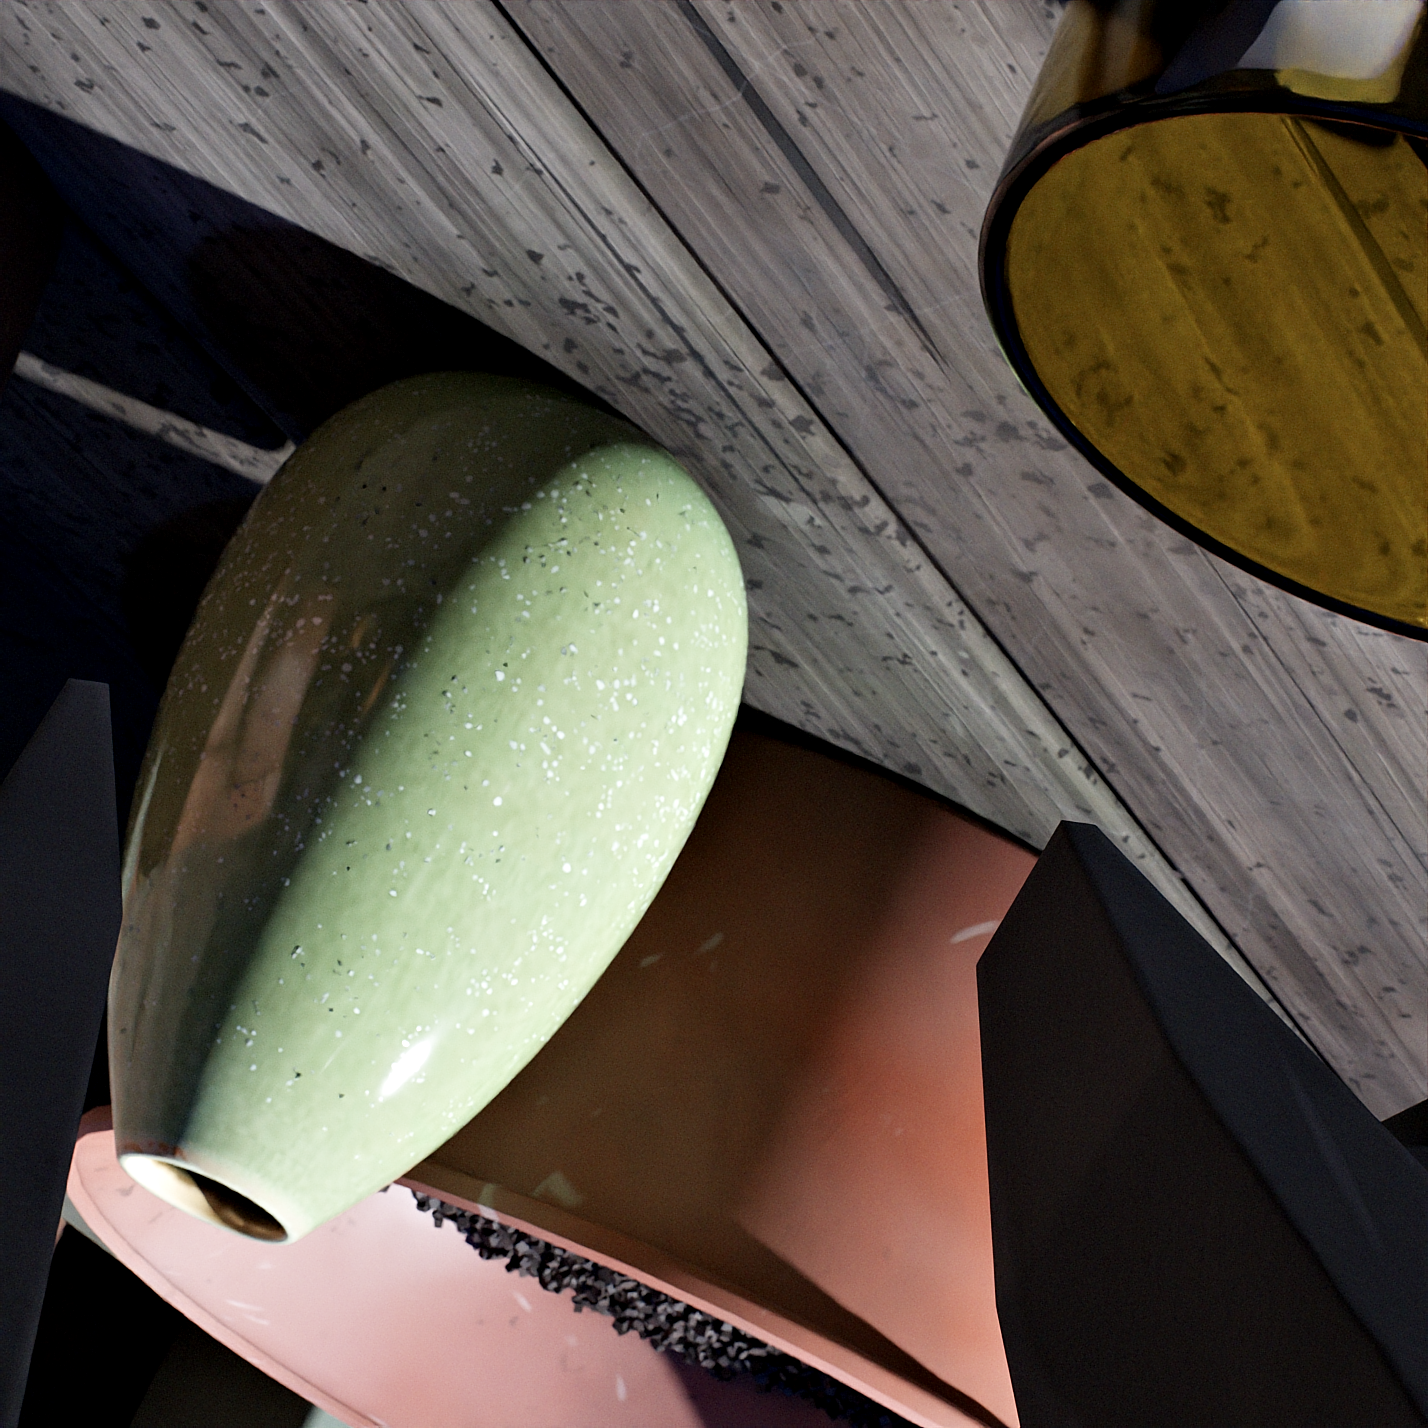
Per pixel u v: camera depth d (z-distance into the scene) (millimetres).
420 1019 518
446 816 517
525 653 524
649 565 537
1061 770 599
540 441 539
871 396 518
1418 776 546
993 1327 587
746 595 593
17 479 684
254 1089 515
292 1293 750
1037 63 432
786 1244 577
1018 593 551
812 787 625
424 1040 520
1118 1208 138
